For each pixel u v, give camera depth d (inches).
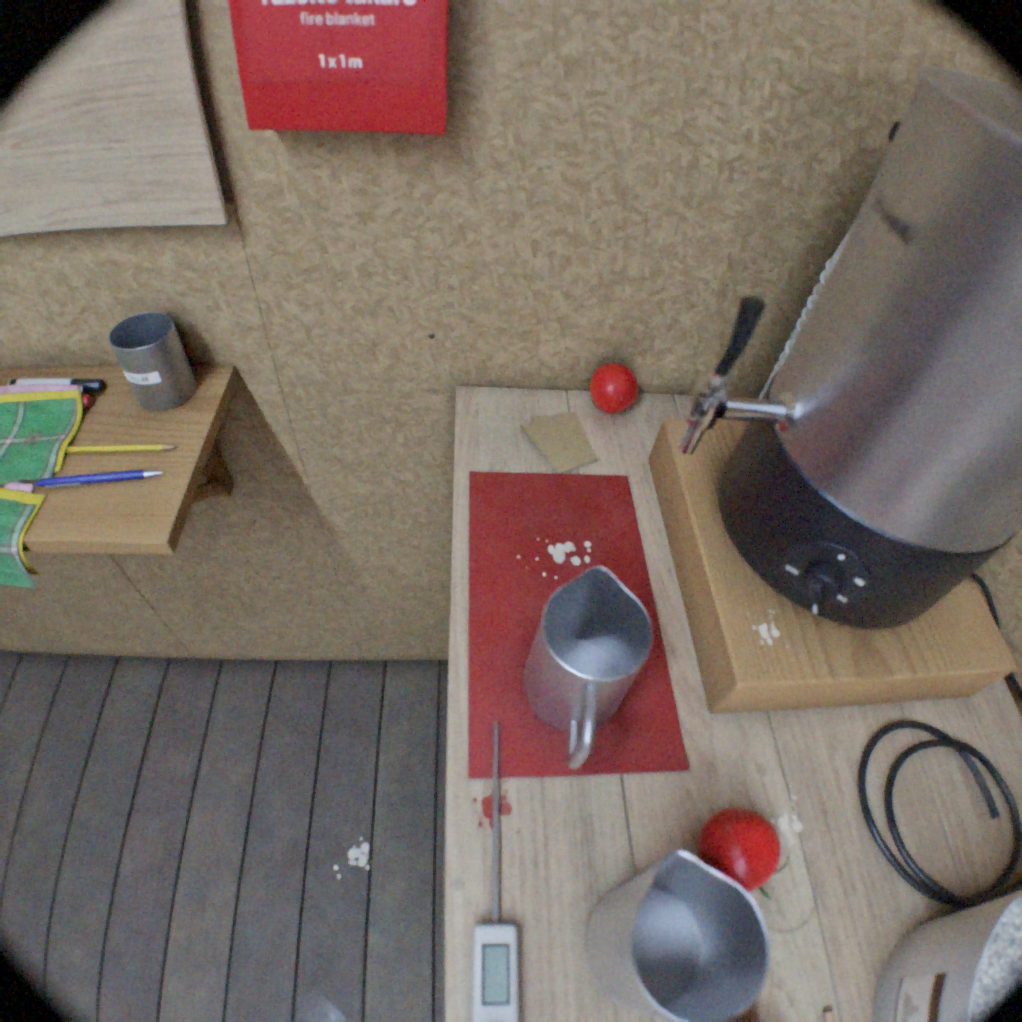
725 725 20.60
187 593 45.66
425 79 17.34
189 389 26.37
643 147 21.37
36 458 23.26
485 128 20.59
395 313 26.79
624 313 27.43
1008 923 14.35
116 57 16.19
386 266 24.88
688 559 22.94
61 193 19.63
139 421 25.51
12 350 26.32
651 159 21.75
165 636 51.51
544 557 24.00
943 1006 12.27
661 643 22.15
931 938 14.93
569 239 24.35
